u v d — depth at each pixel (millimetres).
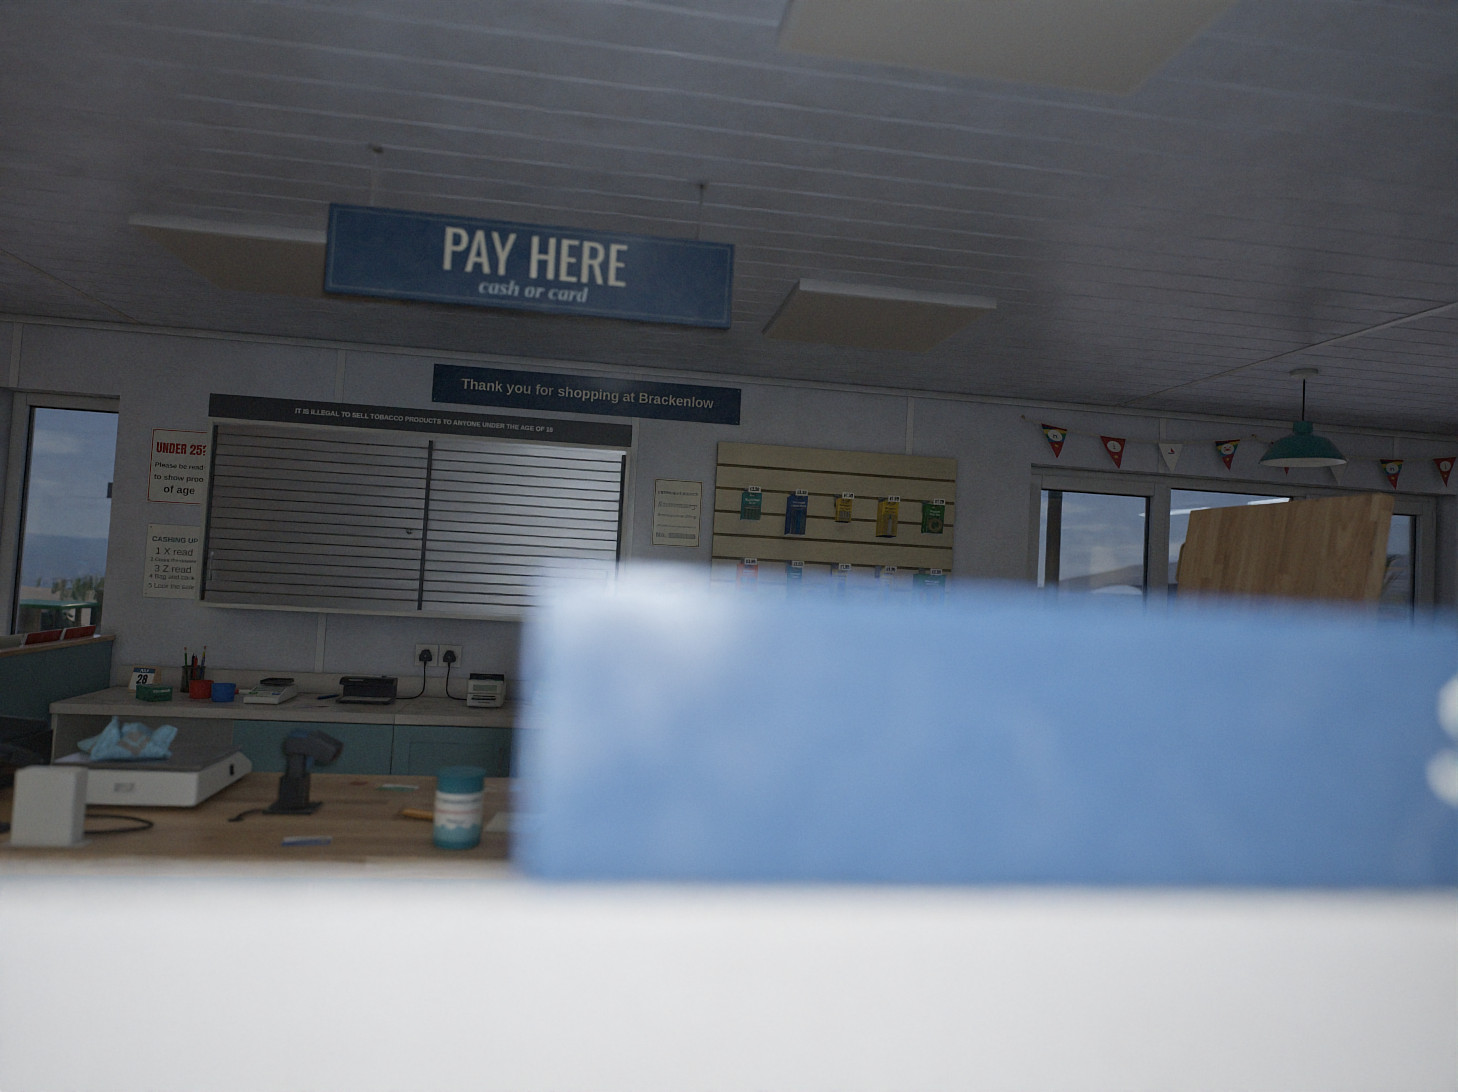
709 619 298
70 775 1699
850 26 1404
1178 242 2284
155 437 3760
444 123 1869
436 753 3423
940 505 4029
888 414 4195
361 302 3249
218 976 271
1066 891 312
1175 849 318
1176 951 312
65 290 3306
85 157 2138
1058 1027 306
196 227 2489
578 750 291
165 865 1689
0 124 1986
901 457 4175
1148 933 311
